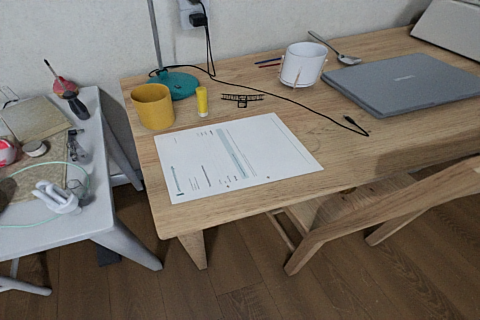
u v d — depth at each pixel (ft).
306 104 2.104
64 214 1.541
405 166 1.595
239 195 1.522
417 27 2.735
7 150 1.739
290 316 2.908
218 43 2.650
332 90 2.221
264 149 1.770
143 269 3.379
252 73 2.510
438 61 2.308
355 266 3.238
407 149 1.692
